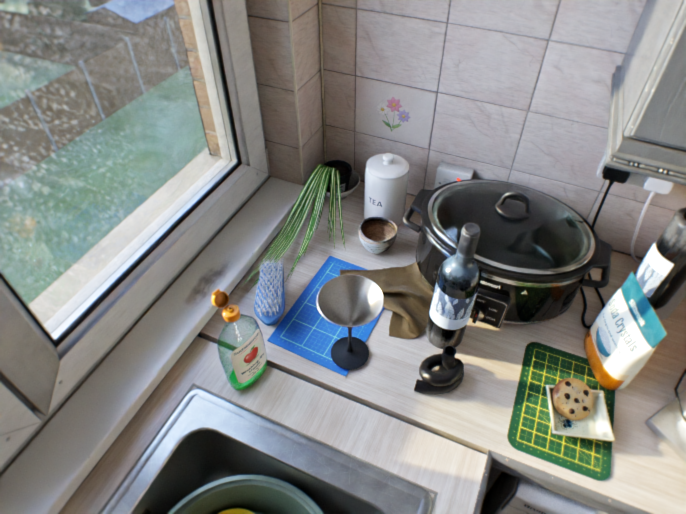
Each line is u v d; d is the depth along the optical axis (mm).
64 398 812
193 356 934
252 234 1115
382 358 932
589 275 1076
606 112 934
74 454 752
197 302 973
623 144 652
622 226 1086
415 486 759
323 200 1152
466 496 751
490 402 866
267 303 952
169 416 845
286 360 929
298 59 1024
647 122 619
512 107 1010
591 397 837
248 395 876
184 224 968
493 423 837
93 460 758
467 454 799
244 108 1025
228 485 807
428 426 839
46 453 752
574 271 863
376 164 1101
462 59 985
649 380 894
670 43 552
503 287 887
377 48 1047
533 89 965
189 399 866
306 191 1136
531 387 884
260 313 922
